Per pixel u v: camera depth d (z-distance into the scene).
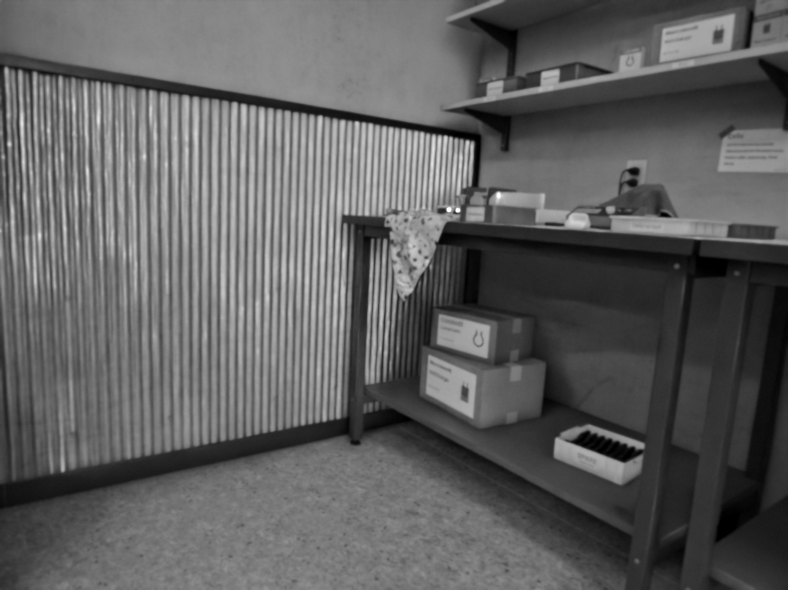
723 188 1.658
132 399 1.787
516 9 2.027
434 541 1.572
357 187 2.149
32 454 1.642
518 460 1.597
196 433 1.925
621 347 1.960
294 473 1.932
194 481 1.836
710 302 1.705
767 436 1.513
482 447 1.675
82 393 1.692
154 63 1.686
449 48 2.329
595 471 1.525
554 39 2.125
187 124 1.749
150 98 1.682
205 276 1.860
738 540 1.234
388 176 2.228
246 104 1.848
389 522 1.657
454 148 2.409
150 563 1.404
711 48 1.440
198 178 1.795
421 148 2.302
